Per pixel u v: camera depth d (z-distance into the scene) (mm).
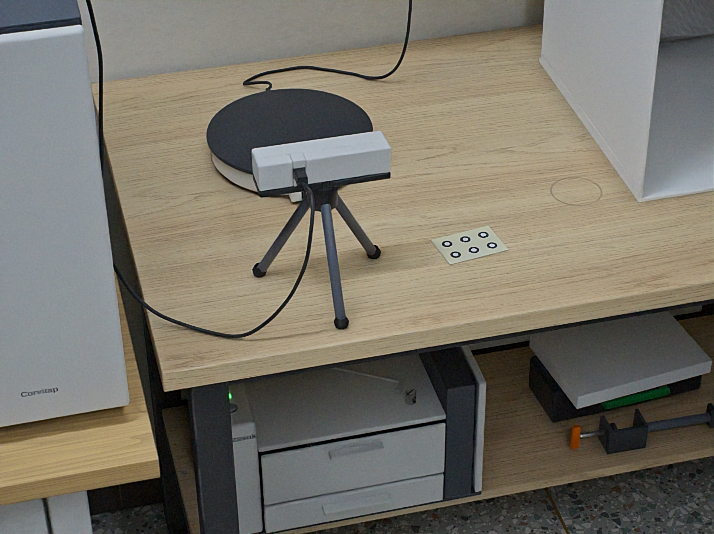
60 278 1480
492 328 1702
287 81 2096
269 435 2062
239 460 2047
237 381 1711
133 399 1628
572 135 1982
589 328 2355
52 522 1666
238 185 1902
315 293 1732
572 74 2011
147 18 2078
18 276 1468
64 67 1360
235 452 2038
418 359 2180
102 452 1566
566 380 2262
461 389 2071
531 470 2234
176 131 2001
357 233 1738
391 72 2069
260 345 1662
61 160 1410
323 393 2126
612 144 1915
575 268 1762
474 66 2122
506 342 2546
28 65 1351
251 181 1872
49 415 1567
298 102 1980
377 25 2166
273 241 1810
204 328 1686
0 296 1475
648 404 2341
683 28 2103
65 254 1467
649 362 2291
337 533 2503
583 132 1987
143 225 1838
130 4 2061
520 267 1765
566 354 2308
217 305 1717
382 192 1886
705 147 1947
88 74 1371
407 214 1849
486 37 2185
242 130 1929
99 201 1444
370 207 1862
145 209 1864
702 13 2096
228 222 1841
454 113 2027
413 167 1928
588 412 2316
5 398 1543
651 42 1753
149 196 1885
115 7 2059
